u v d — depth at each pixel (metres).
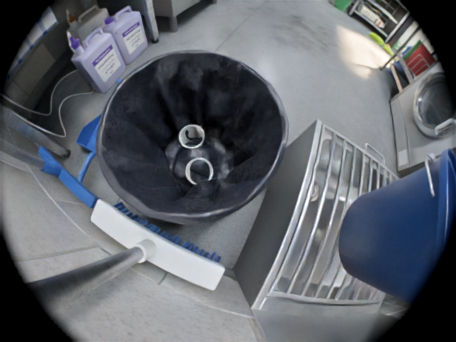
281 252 0.286
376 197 0.241
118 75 0.669
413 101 0.570
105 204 0.290
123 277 0.186
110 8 0.641
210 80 0.409
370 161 0.376
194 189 0.466
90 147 0.569
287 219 0.324
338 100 0.775
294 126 0.685
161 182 0.424
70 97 0.633
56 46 0.535
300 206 0.316
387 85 0.965
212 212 0.241
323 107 0.741
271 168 0.272
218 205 0.261
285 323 0.202
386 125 0.792
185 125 0.535
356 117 0.759
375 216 0.212
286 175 0.454
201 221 0.240
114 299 0.127
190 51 0.333
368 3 1.313
